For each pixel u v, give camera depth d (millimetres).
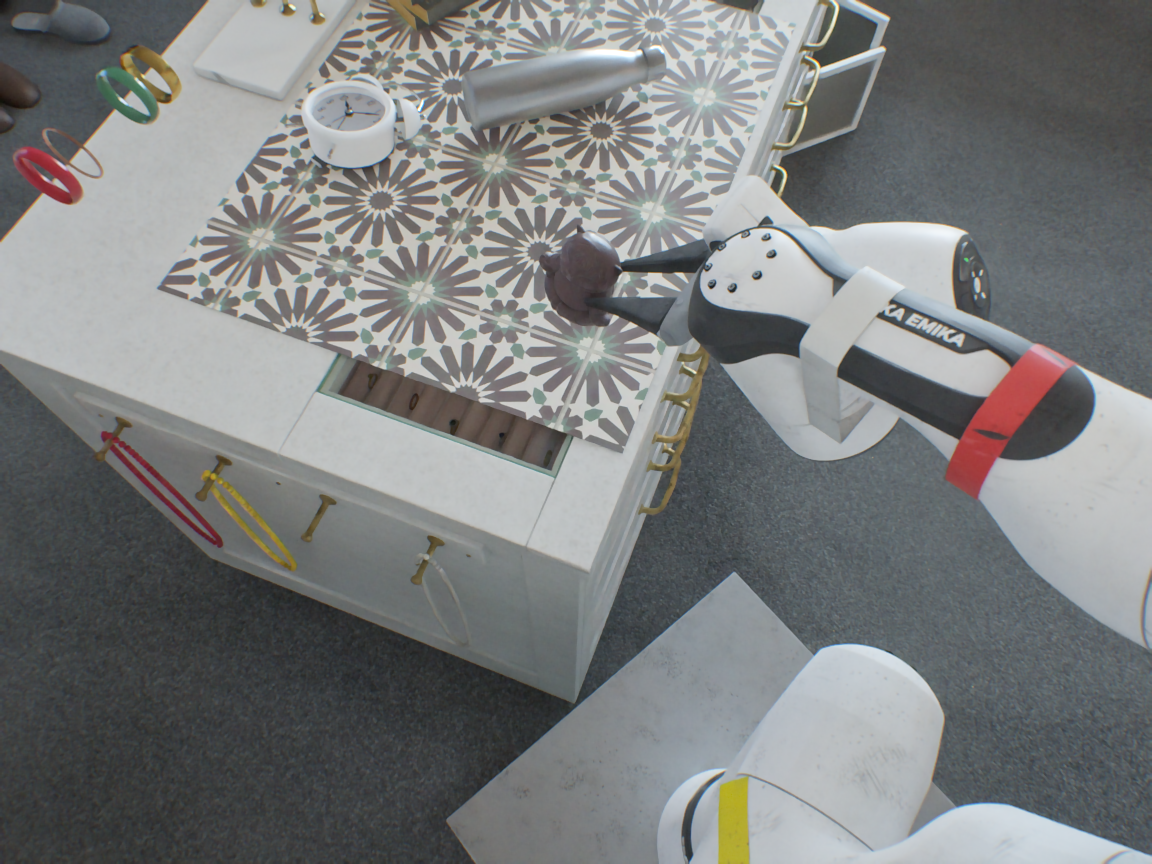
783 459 1980
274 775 1671
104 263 1069
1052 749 1710
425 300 1049
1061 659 1788
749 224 674
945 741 1714
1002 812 489
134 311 1039
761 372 566
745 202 674
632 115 1188
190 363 1008
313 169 1138
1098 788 1680
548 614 1174
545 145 1162
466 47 1242
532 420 979
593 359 1015
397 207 1112
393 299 1049
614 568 1465
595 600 1306
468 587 1244
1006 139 2423
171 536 1881
